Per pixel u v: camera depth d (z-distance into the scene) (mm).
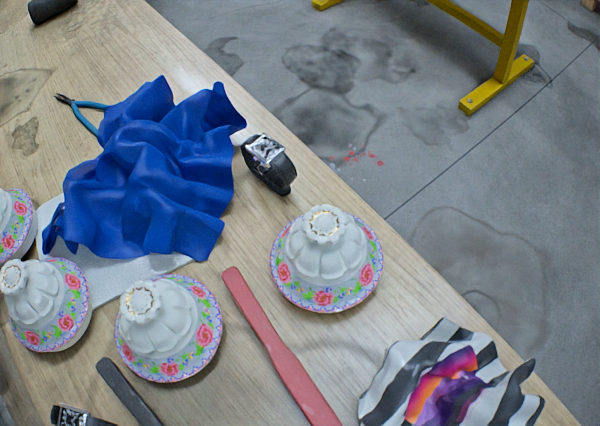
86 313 433
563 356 1212
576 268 1358
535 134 1657
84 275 480
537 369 1206
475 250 1432
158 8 2284
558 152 1605
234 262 481
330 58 1942
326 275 403
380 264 439
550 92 1771
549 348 1234
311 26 2072
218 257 485
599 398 1107
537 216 1474
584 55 1902
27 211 498
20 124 627
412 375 365
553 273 1360
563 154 1599
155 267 479
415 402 378
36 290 395
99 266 485
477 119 1712
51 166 574
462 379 381
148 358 388
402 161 1634
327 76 1884
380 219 494
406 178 1596
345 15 2102
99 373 403
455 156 1629
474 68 1863
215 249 491
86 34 729
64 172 566
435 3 1785
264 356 427
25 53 731
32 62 710
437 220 1501
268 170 512
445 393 374
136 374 424
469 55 1908
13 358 435
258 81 1901
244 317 449
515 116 1710
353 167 1636
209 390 413
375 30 2027
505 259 1406
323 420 370
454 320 429
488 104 1750
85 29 738
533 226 1456
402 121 1730
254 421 395
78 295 433
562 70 1843
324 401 379
